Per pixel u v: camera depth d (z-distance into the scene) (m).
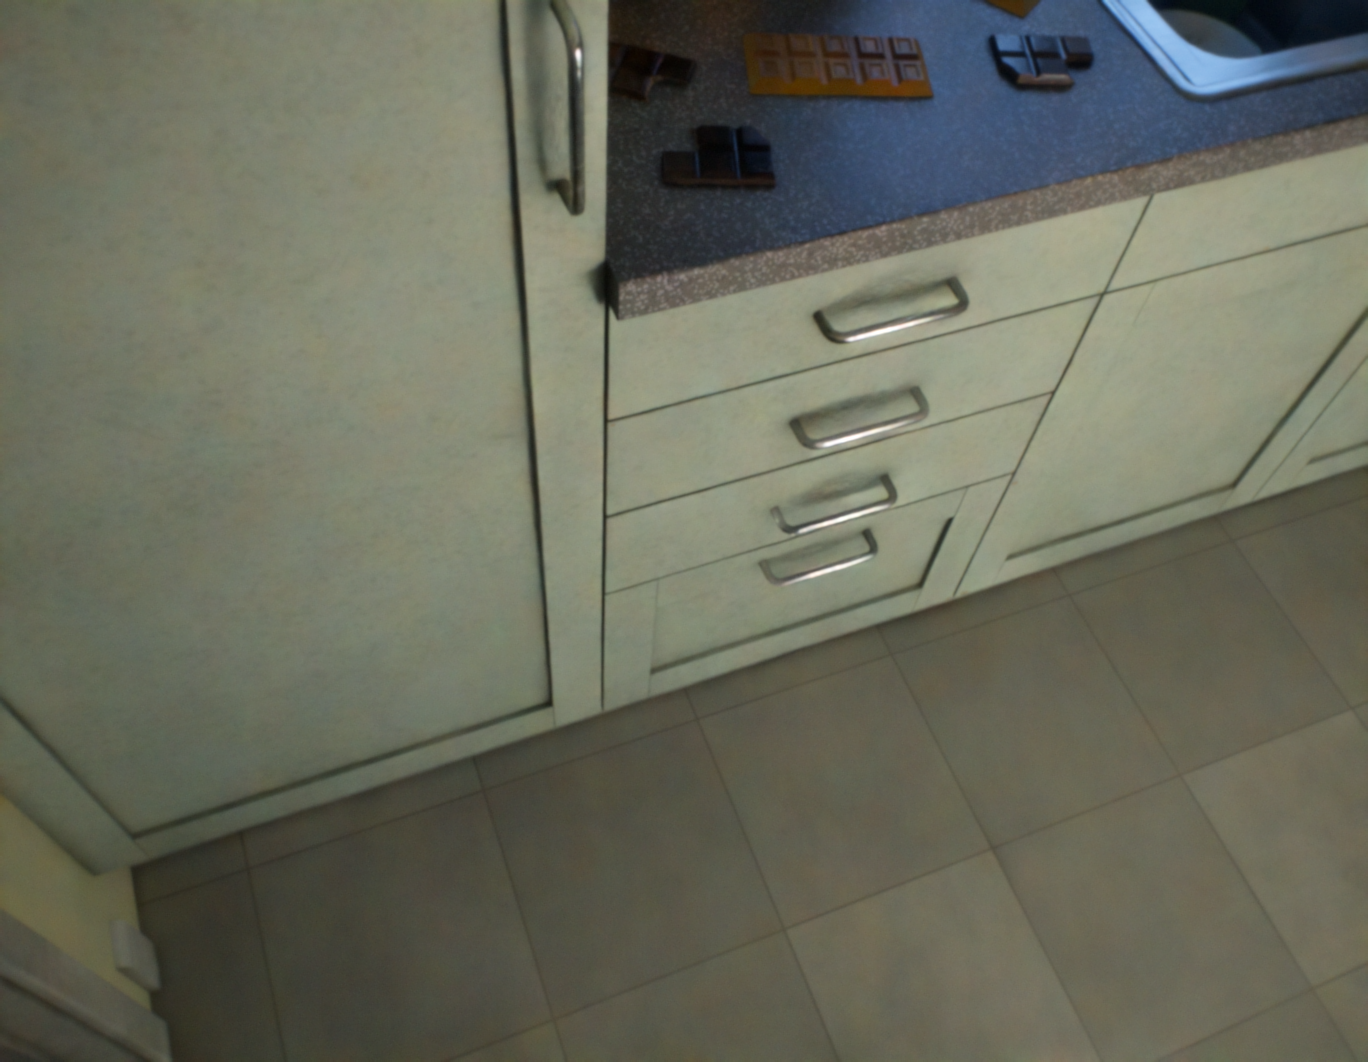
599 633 1.315
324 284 0.785
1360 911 1.589
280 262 0.758
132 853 1.325
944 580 1.558
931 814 1.615
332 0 0.632
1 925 1.000
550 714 1.439
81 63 0.610
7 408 0.771
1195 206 1.075
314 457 0.919
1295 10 1.314
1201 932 1.557
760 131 0.942
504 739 1.448
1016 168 0.942
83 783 1.180
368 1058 1.400
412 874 1.518
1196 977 1.525
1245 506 1.936
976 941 1.528
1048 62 1.005
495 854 1.540
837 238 0.888
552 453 1.015
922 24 1.034
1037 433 1.319
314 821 1.545
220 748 1.226
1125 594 1.828
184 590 0.992
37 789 1.143
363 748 1.345
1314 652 1.798
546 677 1.372
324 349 0.832
